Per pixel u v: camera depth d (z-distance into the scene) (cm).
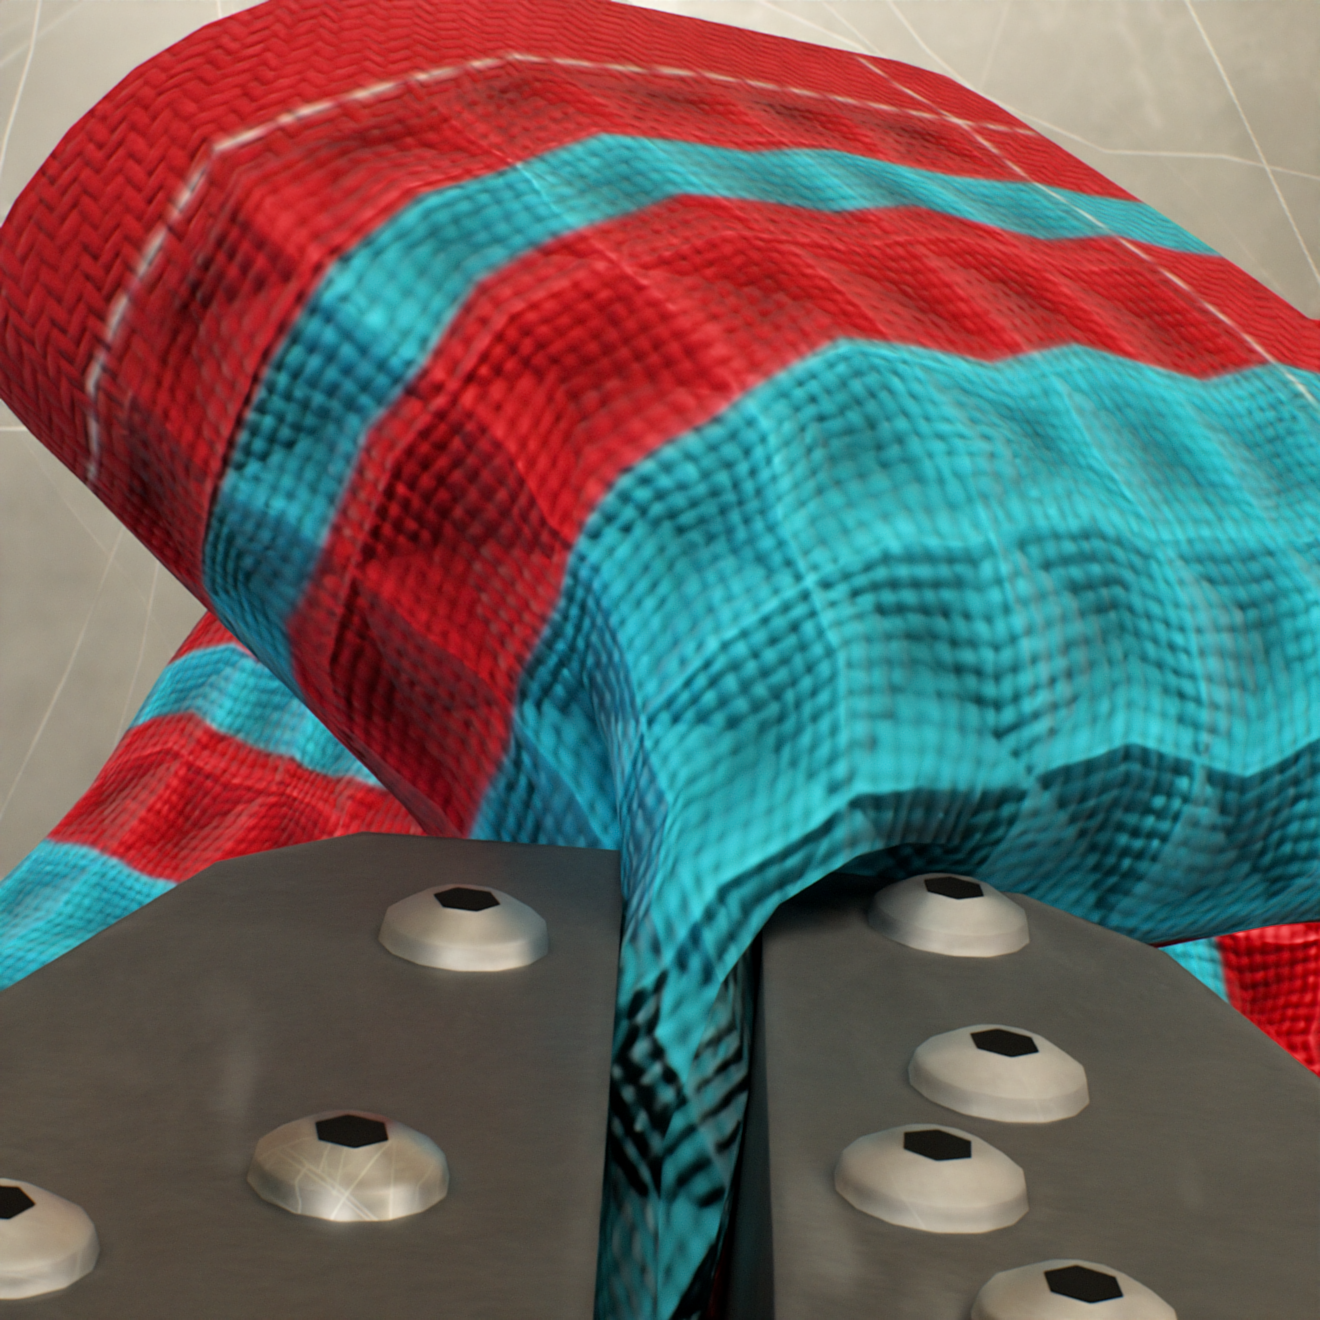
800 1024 12.7
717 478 13.9
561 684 14.2
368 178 14.9
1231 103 26.6
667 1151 13.0
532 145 15.2
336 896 13.5
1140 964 13.6
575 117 15.5
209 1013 12.3
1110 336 15.8
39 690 25.5
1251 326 16.8
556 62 16.0
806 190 15.7
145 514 15.6
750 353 14.2
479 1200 11.1
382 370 14.5
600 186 15.0
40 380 15.6
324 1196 10.9
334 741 23.1
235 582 15.4
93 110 15.4
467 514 14.3
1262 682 14.9
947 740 13.7
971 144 17.6
